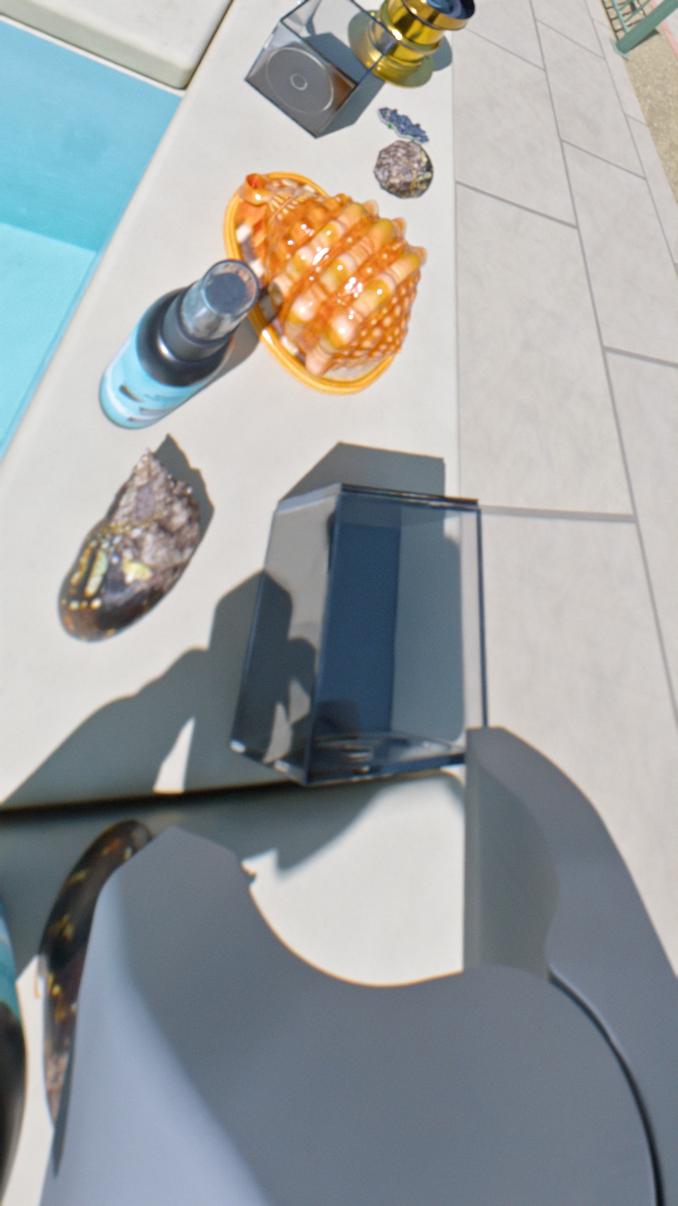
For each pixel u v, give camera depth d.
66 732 0.163
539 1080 0.066
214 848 0.101
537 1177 0.057
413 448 0.300
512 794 0.113
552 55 1.957
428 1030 0.071
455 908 0.183
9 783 0.150
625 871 0.094
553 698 0.633
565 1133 0.061
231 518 0.230
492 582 0.692
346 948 0.163
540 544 0.764
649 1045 0.070
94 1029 0.077
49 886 0.141
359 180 0.416
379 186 0.424
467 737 0.139
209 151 0.355
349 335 0.255
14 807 0.151
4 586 0.177
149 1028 0.070
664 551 0.870
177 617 0.198
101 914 0.091
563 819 0.106
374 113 0.477
